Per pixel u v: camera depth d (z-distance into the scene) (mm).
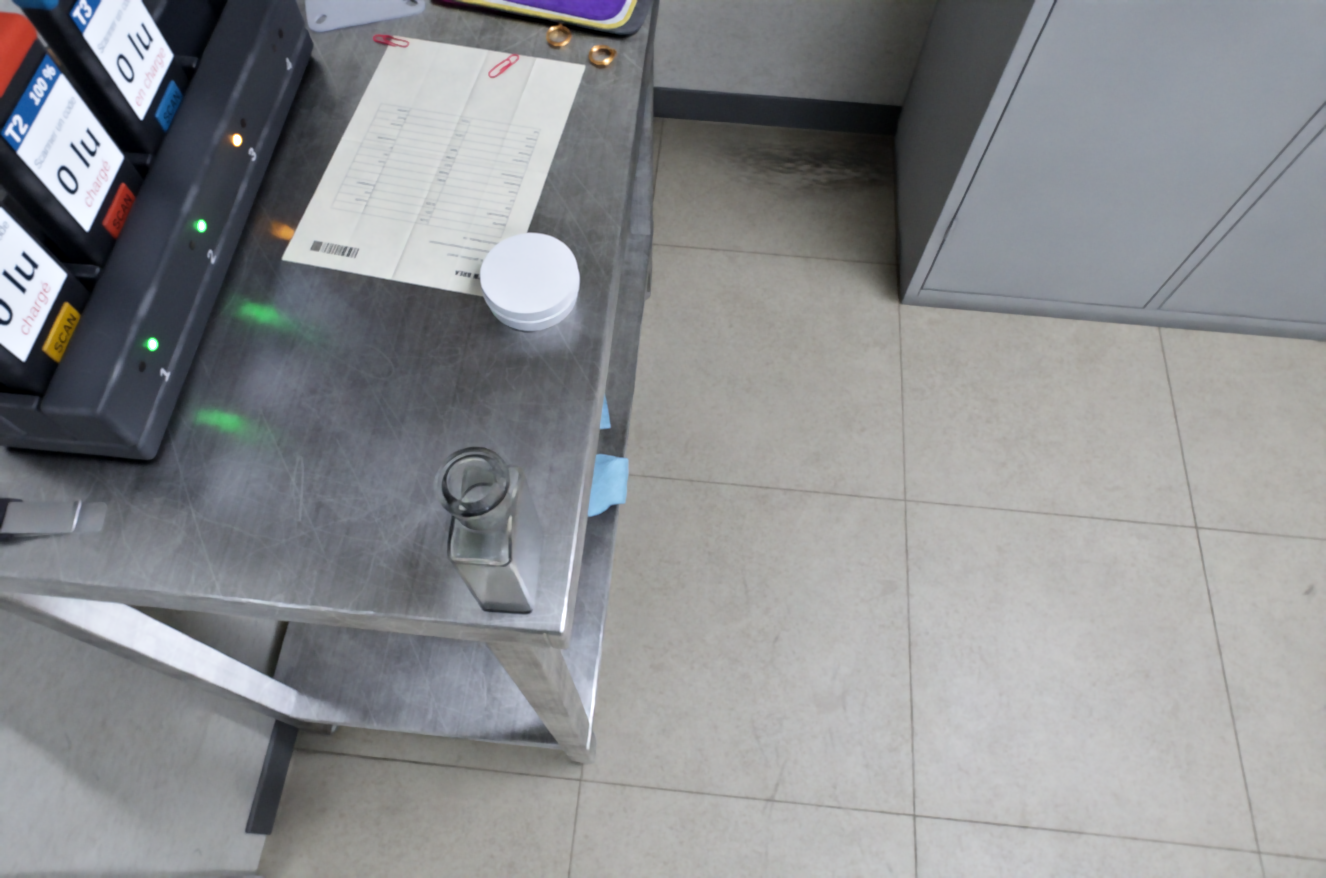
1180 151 1288
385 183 668
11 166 479
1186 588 1456
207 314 602
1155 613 1437
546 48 735
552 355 601
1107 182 1356
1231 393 1622
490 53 731
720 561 1472
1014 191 1393
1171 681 1389
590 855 1273
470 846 1277
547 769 1325
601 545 1274
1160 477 1546
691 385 1622
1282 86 1173
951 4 1501
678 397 1610
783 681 1385
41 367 510
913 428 1585
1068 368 1644
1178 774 1327
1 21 471
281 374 593
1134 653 1408
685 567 1467
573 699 919
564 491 557
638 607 1437
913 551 1482
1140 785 1320
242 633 1158
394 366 597
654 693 1376
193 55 676
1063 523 1506
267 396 586
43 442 547
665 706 1367
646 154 1352
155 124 594
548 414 581
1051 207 1417
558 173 674
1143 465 1556
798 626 1424
